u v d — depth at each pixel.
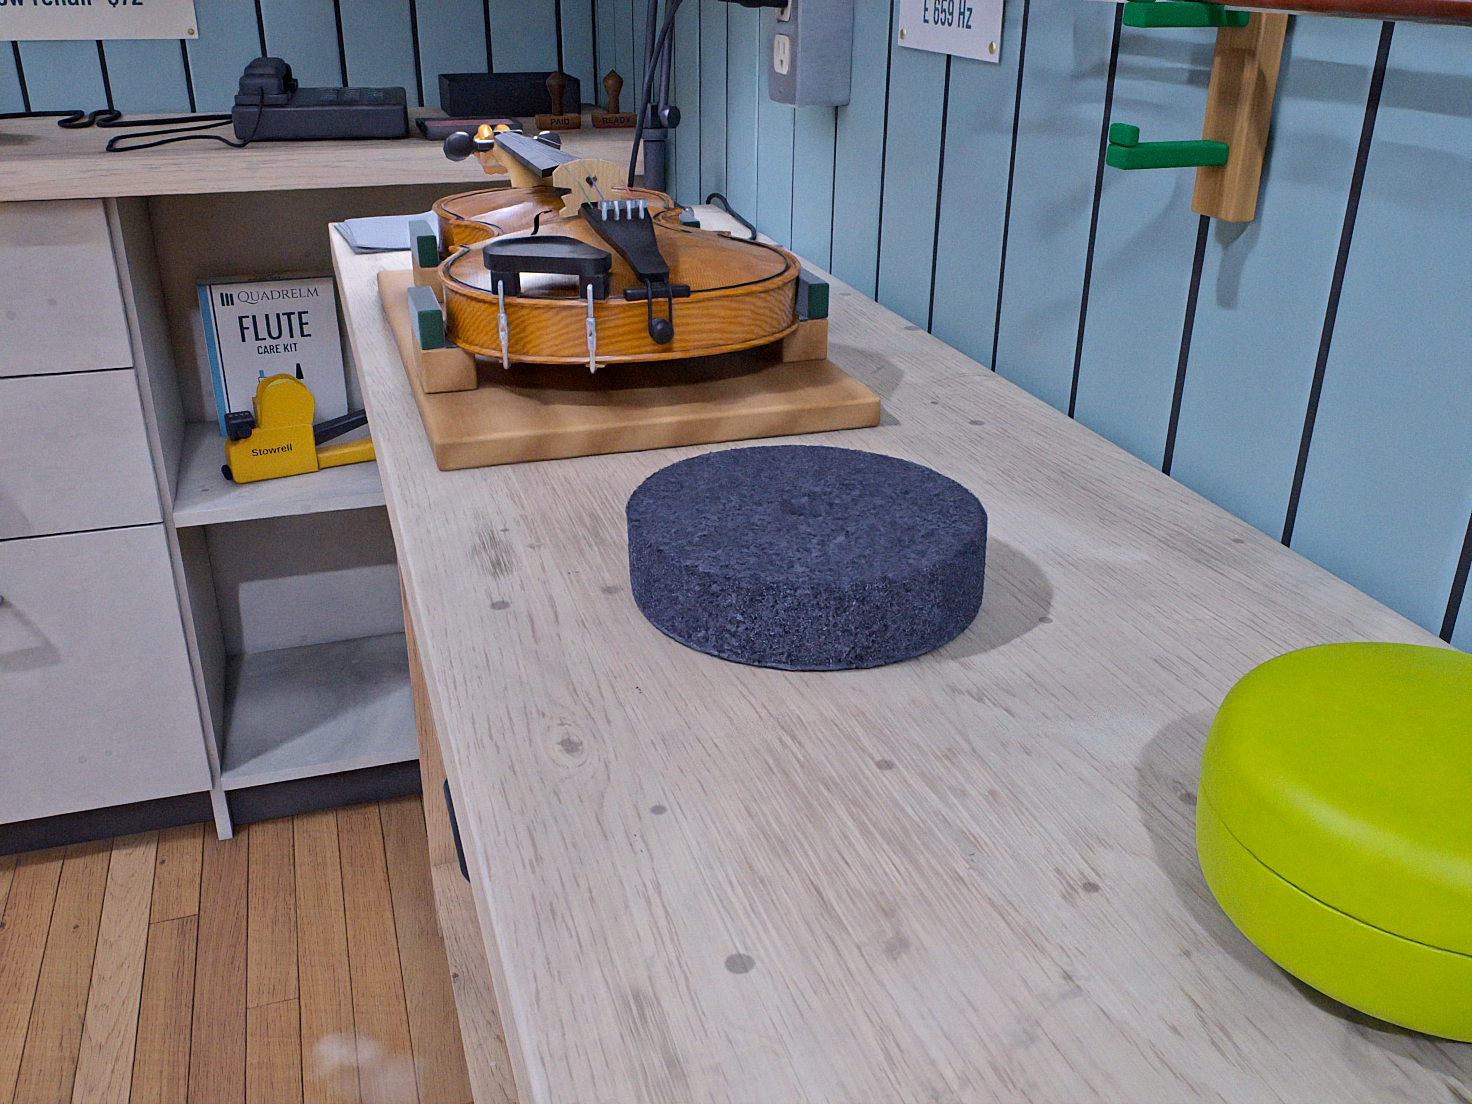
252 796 1.816
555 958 0.362
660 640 0.527
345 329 1.894
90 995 1.530
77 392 1.491
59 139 1.500
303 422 1.676
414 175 1.482
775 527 0.537
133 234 1.558
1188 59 0.658
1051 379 0.817
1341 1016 0.346
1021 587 0.574
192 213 1.771
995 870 0.399
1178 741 0.464
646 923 0.376
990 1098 0.320
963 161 0.890
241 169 1.425
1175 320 0.694
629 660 0.512
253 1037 1.474
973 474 0.695
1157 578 0.583
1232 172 0.612
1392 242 0.548
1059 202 0.784
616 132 1.601
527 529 0.624
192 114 1.719
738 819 0.420
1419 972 0.308
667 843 0.409
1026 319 0.836
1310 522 0.615
